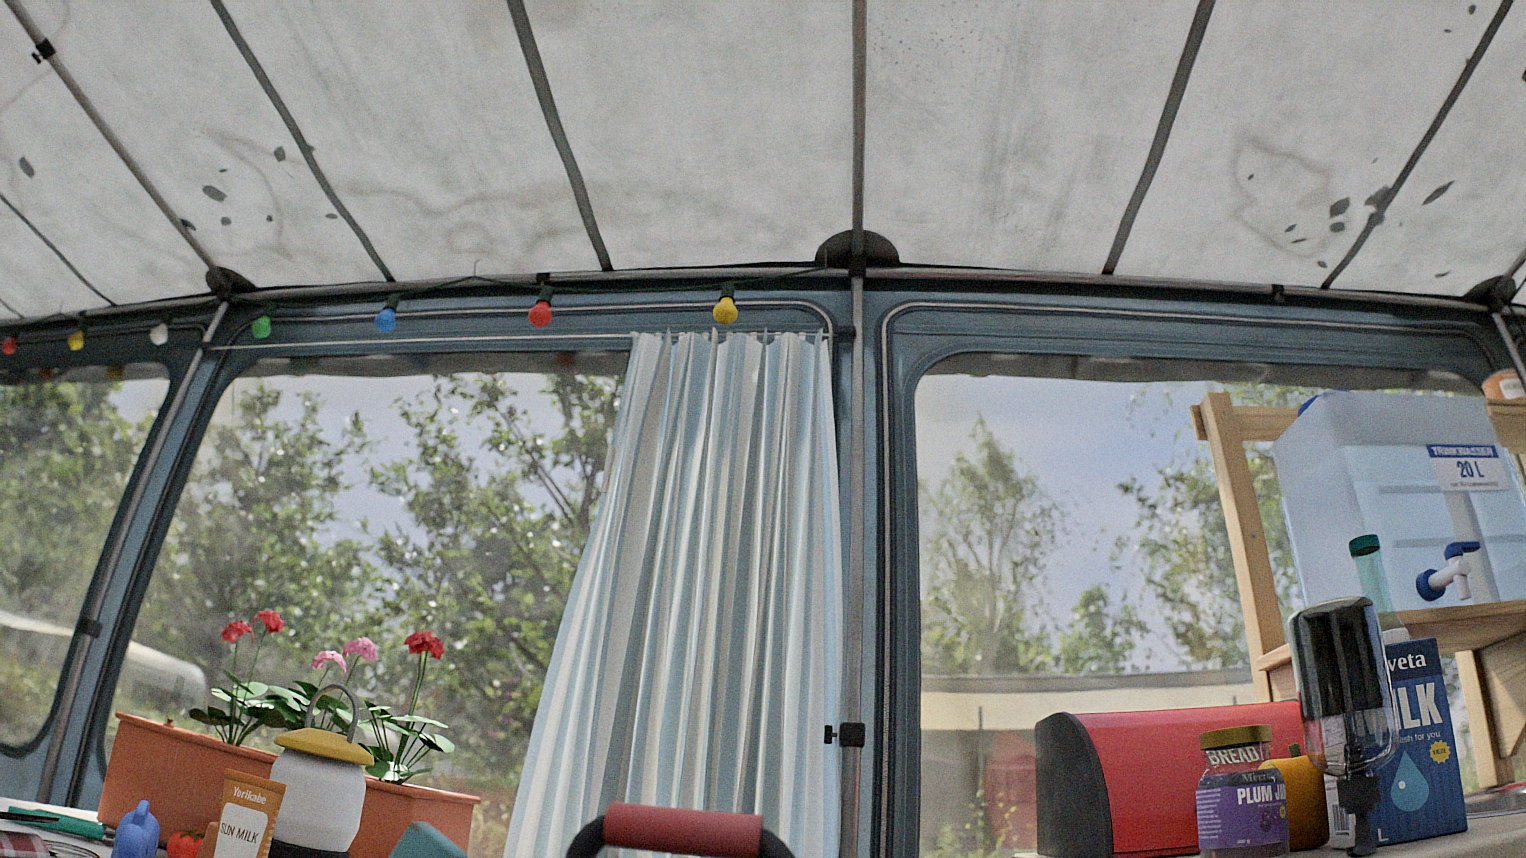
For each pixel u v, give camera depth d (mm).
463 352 1473
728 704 1013
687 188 1299
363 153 1224
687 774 979
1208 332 1340
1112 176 1173
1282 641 930
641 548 1173
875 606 1137
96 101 1108
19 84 1032
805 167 1257
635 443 1262
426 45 1029
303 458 21051
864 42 1026
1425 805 391
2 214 1318
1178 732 704
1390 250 1209
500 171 1274
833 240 1407
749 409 1286
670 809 359
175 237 1457
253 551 19384
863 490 1196
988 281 1437
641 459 1230
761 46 1052
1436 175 1032
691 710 1018
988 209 1293
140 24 957
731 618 1069
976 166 1213
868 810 982
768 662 1078
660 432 1291
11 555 15315
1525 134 908
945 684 5696
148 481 1348
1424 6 773
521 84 1100
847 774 972
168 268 1540
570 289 1415
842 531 1204
